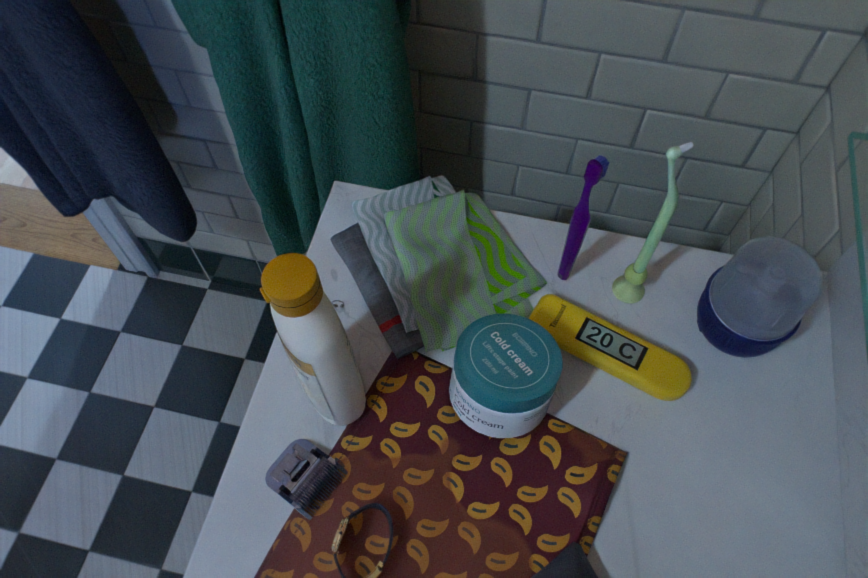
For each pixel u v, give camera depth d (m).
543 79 0.883
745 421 0.589
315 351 0.466
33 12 0.761
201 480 1.414
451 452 0.573
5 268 1.665
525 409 0.531
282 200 1.018
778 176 0.906
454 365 0.556
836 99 0.771
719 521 0.548
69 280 1.649
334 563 0.529
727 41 0.777
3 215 1.739
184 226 1.139
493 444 0.577
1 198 1.765
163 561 1.337
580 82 0.874
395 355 0.613
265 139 0.884
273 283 0.435
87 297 1.626
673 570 0.530
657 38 0.794
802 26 0.742
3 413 1.484
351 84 0.743
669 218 0.543
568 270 0.640
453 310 0.620
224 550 0.536
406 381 0.604
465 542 0.537
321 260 0.668
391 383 0.603
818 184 0.774
